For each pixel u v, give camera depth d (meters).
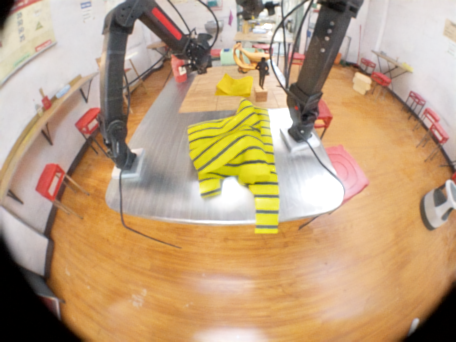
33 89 0.476
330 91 2.215
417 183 0.911
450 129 0.922
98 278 0.430
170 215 0.274
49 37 0.494
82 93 1.212
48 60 0.596
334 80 2.568
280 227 0.877
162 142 0.427
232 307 0.499
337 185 0.317
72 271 0.344
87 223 0.726
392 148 1.304
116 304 0.333
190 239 0.813
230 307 0.498
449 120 0.939
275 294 0.555
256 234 0.850
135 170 0.332
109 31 0.189
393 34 1.903
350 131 1.529
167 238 0.799
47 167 0.564
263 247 0.785
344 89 2.310
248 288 0.594
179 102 0.586
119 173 0.306
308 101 0.315
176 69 0.669
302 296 0.521
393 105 2.043
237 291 0.579
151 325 0.303
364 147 1.345
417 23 1.132
